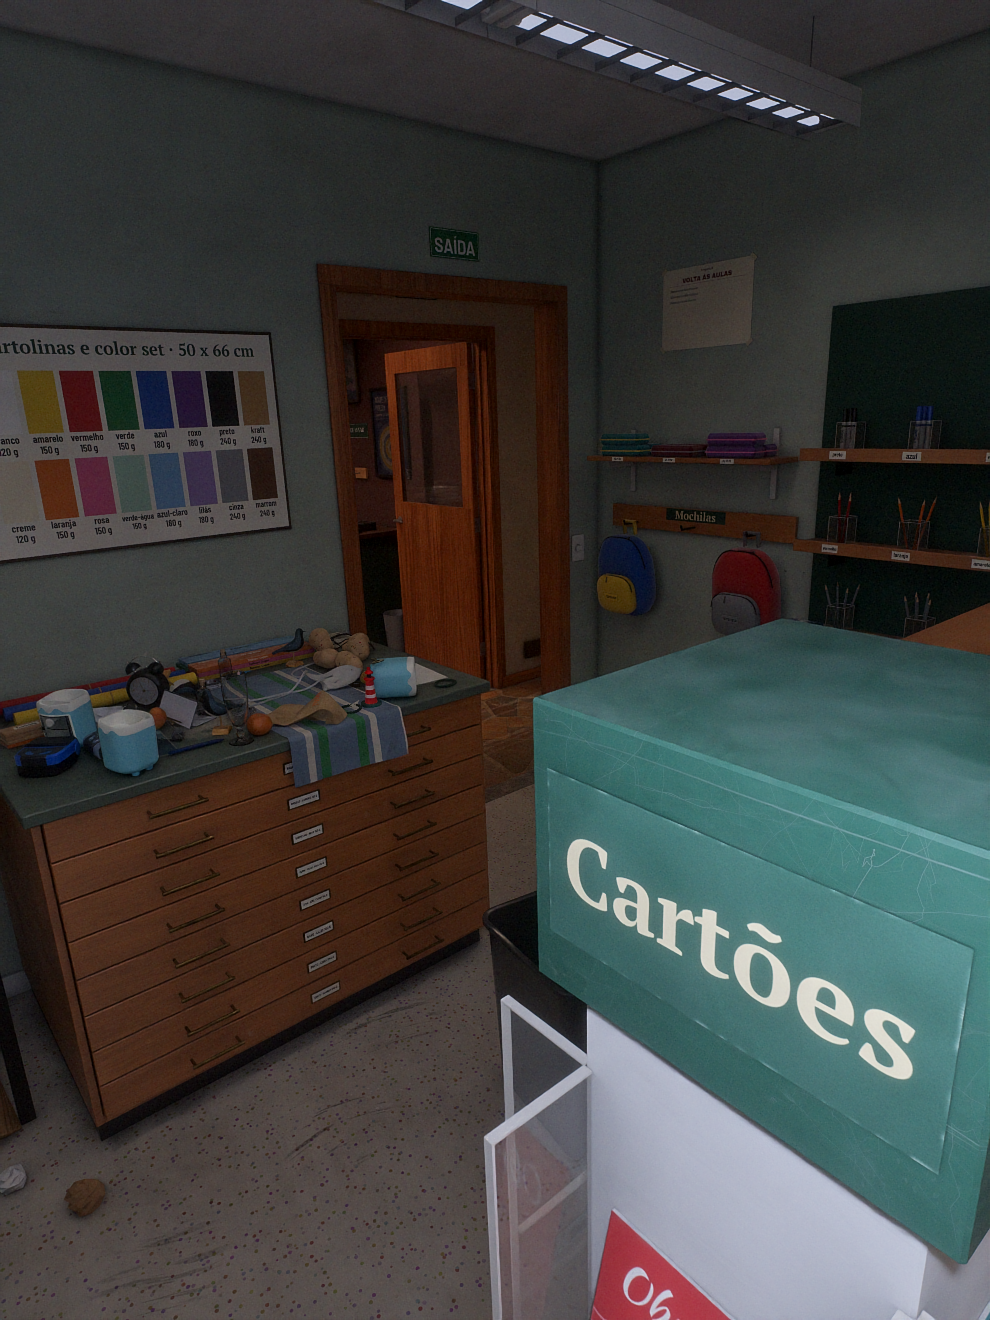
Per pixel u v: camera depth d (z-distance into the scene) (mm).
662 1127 349
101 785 1863
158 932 1983
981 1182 228
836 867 240
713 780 268
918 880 221
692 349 3306
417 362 5249
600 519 3882
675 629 3679
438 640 5739
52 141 2237
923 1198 241
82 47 2237
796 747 273
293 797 2146
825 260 2830
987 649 1054
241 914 2119
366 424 6327
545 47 1787
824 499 2996
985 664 351
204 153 2484
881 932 233
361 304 4214
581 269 3518
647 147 3265
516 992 2020
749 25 2264
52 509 2407
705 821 275
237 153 2544
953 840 213
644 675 353
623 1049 358
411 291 3033
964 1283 307
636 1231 377
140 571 2612
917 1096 235
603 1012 339
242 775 2041
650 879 300
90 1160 2022
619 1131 373
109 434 2463
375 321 4276
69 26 2130
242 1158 2012
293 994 2275
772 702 315
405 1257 1760
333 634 2996
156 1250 1795
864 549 2777
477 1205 1870
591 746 310
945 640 1100
